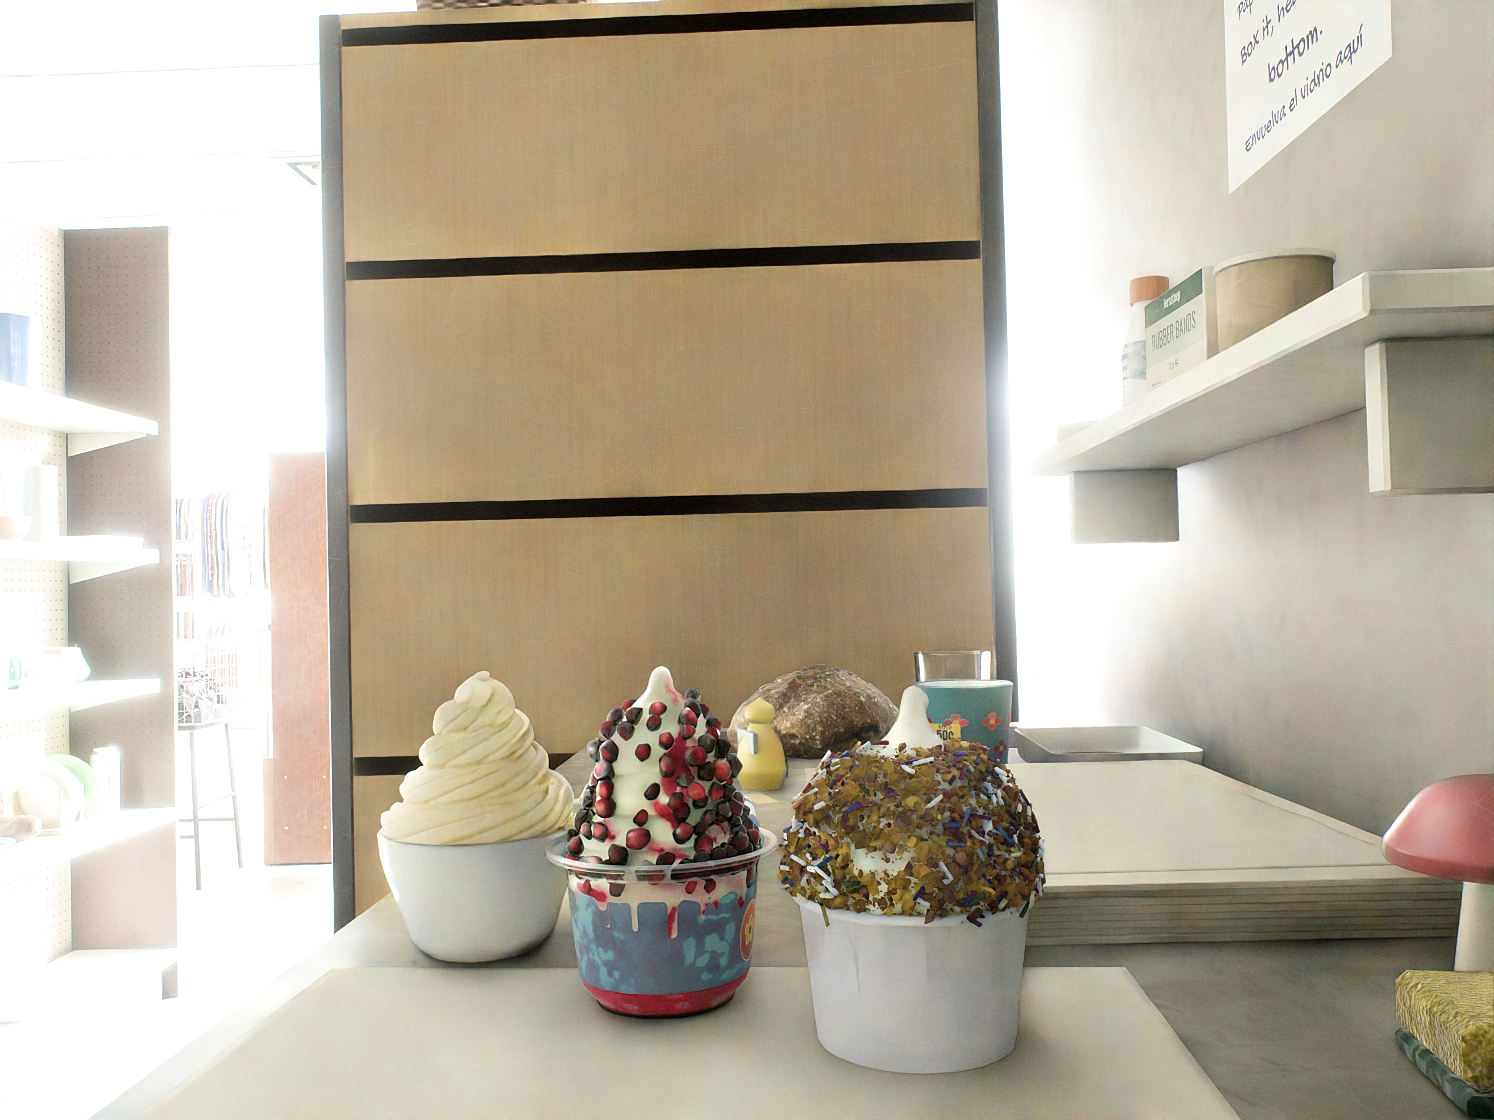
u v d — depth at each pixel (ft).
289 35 10.067
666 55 5.626
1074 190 5.178
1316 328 1.810
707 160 5.608
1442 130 2.274
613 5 5.641
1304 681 2.955
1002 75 6.803
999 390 5.527
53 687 9.394
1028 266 6.206
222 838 17.852
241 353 22.842
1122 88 4.408
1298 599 2.978
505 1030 1.629
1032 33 5.962
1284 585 3.061
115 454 10.801
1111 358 4.651
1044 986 1.756
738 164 5.602
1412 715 2.439
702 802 1.673
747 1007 1.697
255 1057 1.555
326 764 15.967
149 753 10.728
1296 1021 1.597
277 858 15.963
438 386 5.631
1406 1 2.393
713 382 5.583
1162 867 2.045
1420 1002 1.410
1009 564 5.507
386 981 1.849
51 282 10.617
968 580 5.519
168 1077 1.499
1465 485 1.810
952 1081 1.428
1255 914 1.951
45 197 13.944
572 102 5.638
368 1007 1.733
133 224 14.957
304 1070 1.508
